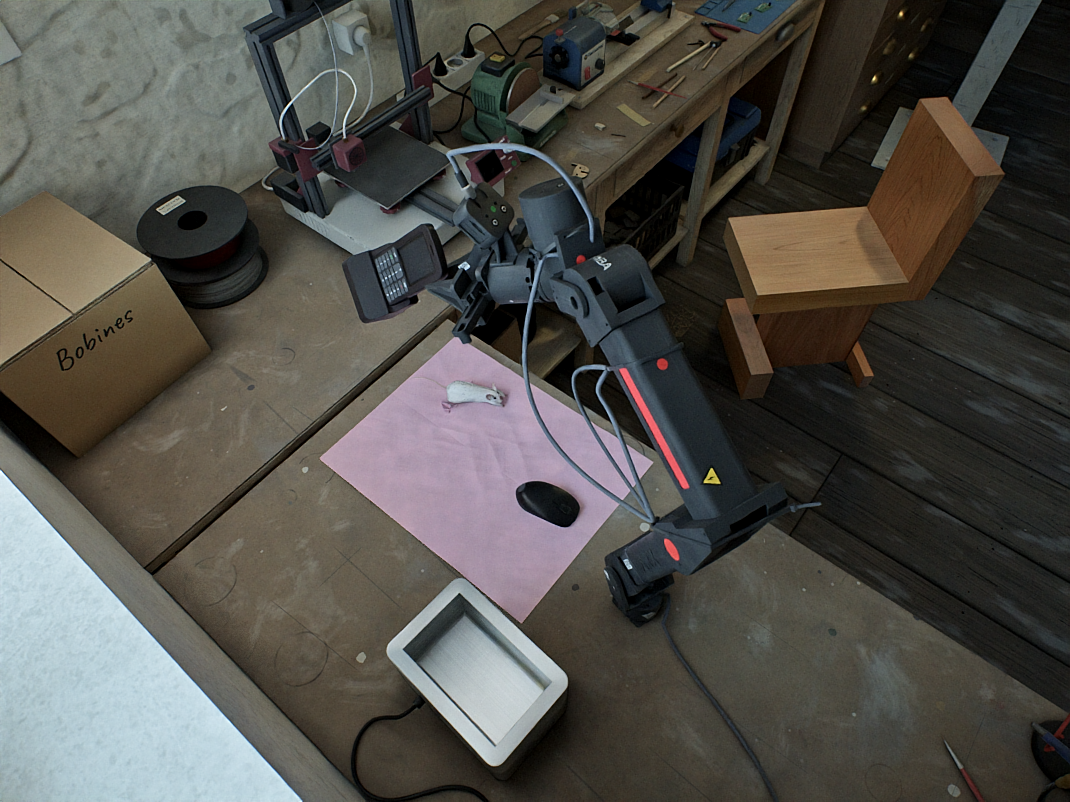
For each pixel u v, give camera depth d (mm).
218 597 1005
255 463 1130
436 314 1307
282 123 1213
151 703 594
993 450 2039
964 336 2284
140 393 1178
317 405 1193
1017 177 2735
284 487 1104
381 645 962
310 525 1066
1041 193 2678
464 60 1720
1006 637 1734
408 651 833
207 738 577
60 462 1137
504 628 823
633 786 860
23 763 569
